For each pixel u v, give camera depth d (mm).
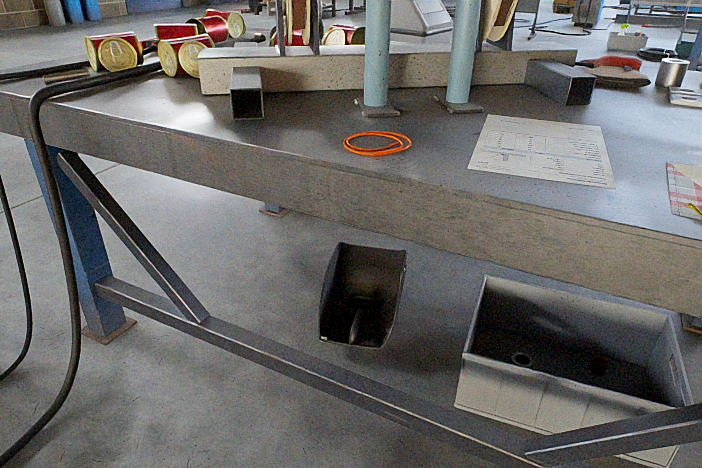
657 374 1316
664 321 1341
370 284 1687
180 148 971
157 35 1395
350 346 1420
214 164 947
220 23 1586
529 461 941
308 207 886
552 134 892
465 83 1014
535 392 1176
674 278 648
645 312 1348
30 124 1028
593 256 685
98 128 1060
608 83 1225
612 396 1097
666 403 1209
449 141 855
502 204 669
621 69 1289
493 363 1176
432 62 1149
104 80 1147
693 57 4448
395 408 1049
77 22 7195
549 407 1182
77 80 1097
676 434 773
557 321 1462
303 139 854
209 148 934
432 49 1172
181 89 1132
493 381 1207
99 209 1236
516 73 1201
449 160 780
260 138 855
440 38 2990
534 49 1191
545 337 1504
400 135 871
